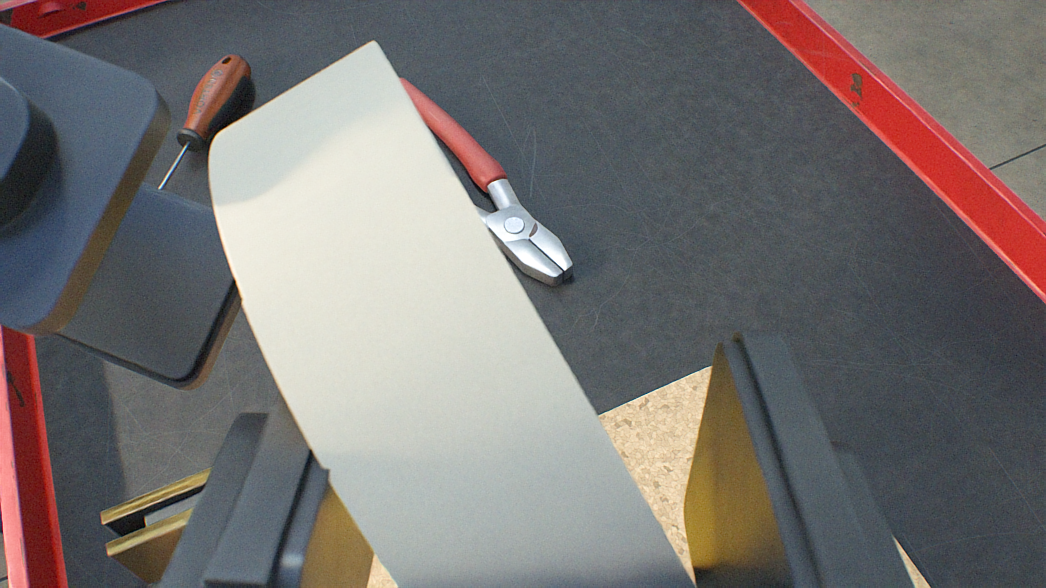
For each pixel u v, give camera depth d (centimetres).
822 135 49.3
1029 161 165.2
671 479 36.6
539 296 43.1
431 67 54.2
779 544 7.0
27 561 32.9
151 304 14.3
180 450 38.6
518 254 43.4
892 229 44.8
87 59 9.5
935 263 43.4
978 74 181.3
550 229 45.7
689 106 51.1
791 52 54.0
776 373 8.7
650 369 40.3
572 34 55.7
